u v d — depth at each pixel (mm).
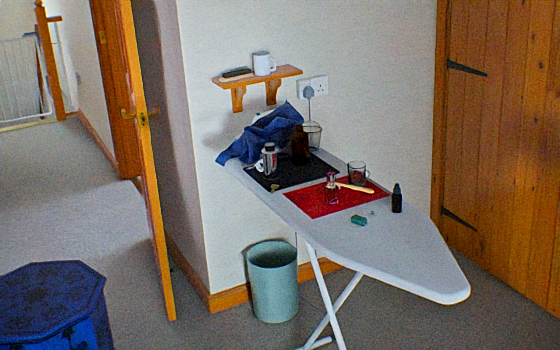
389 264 1734
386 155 3210
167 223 3477
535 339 2713
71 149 5000
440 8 3028
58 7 5452
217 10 2559
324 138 2999
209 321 2939
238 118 2755
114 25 4068
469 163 3113
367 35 2931
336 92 2950
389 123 3154
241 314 2974
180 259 3311
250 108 2767
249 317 2950
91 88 4811
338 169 2317
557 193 2658
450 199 3308
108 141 4644
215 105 2685
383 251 1796
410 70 3112
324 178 2253
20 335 1800
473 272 3188
